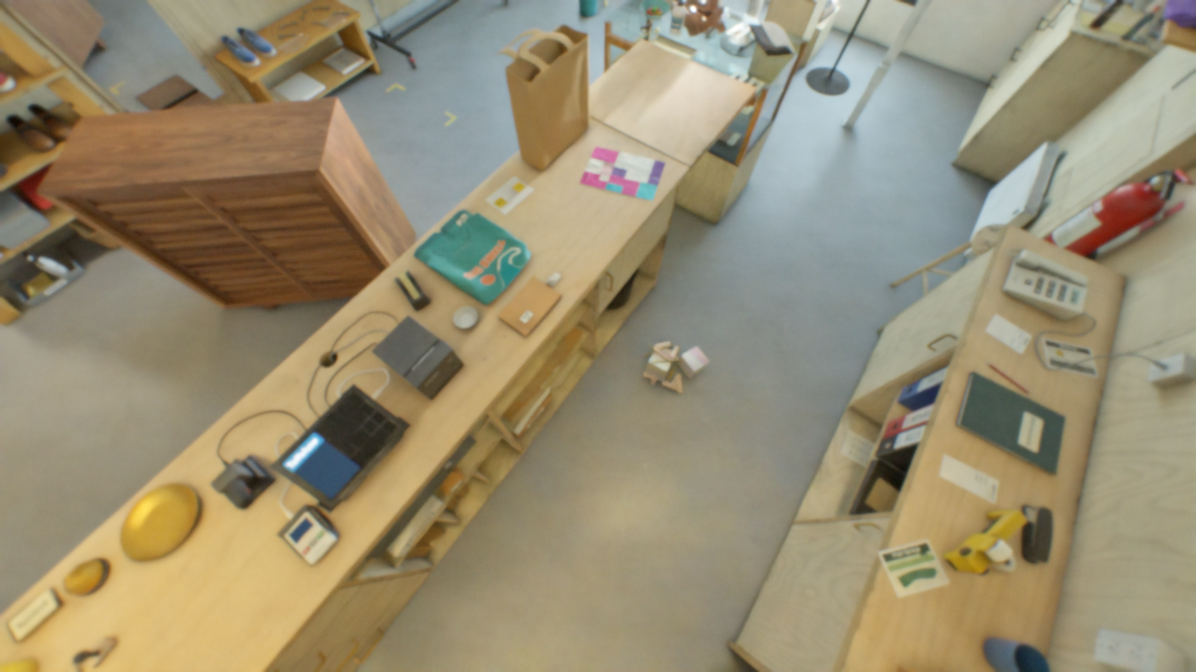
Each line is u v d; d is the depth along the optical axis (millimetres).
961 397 1374
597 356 2311
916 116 3257
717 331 2470
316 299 2430
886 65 2776
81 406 2287
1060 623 1098
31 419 2257
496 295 1461
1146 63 2183
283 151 1694
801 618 1413
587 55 1582
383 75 3490
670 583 1922
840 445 2090
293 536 1139
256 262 2140
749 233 2777
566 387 2223
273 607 1097
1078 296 1465
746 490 2093
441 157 3083
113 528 1178
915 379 1754
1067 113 2491
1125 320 1466
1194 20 1686
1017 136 2704
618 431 2220
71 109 2430
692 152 1800
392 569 1521
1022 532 1198
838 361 2386
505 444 2097
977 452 1299
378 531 1173
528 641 1830
